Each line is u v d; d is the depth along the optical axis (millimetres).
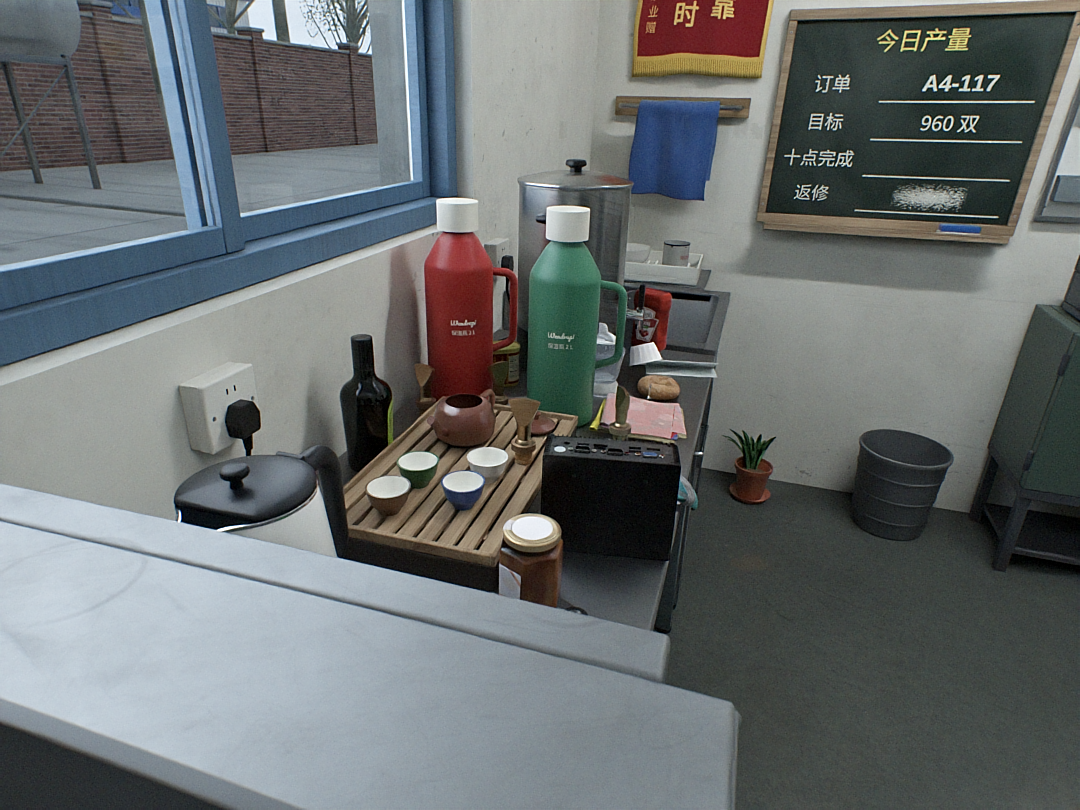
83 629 368
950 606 2064
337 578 409
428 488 953
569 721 319
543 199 1328
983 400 2386
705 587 2104
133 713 320
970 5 1993
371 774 293
